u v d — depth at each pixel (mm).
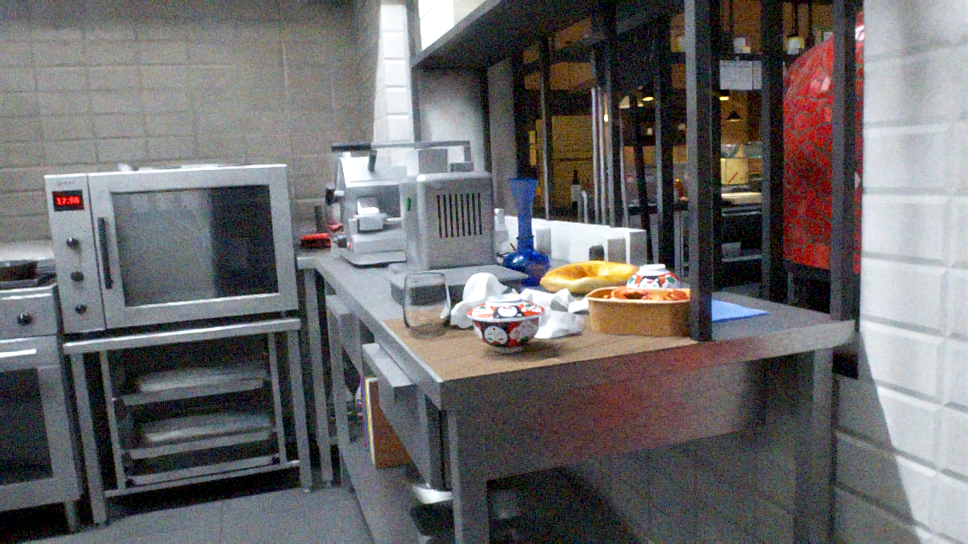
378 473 2301
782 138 1419
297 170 3127
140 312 2370
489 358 982
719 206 1388
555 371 939
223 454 2726
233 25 2972
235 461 2550
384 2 2515
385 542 1852
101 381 2808
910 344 1012
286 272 2513
